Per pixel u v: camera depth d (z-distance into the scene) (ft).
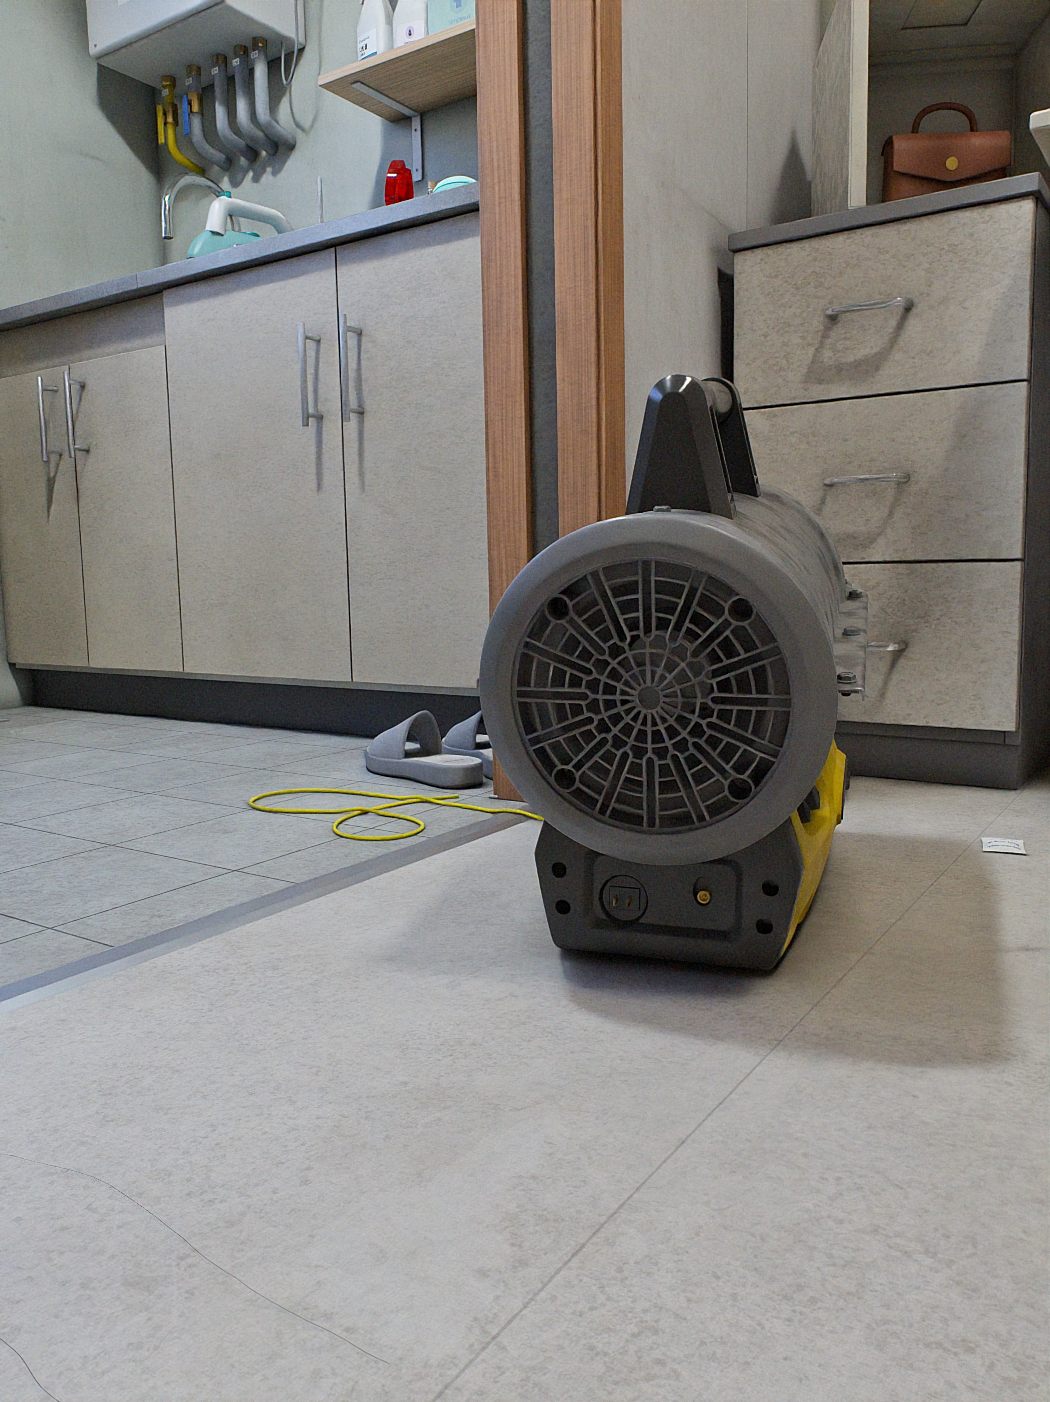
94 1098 1.993
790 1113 1.888
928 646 4.524
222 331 6.357
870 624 4.649
